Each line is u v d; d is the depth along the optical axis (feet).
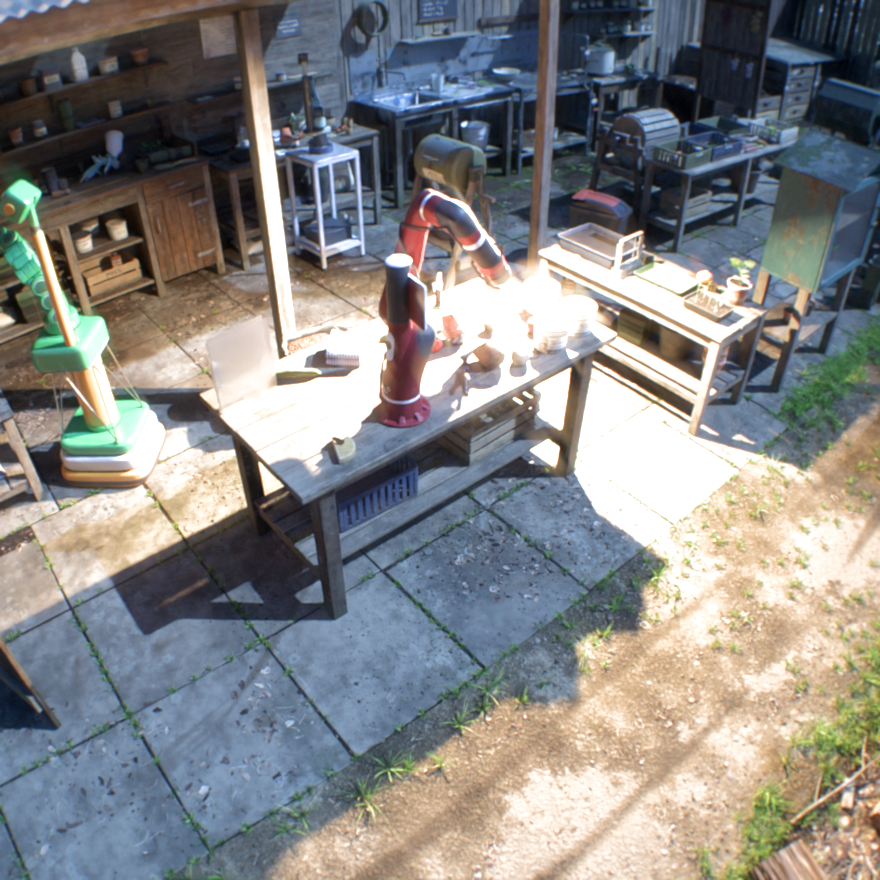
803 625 8.912
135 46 15.100
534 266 15.650
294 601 9.913
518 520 10.794
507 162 21.739
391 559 10.384
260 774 7.988
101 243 16.043
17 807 7.661
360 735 8.322
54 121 14.992
